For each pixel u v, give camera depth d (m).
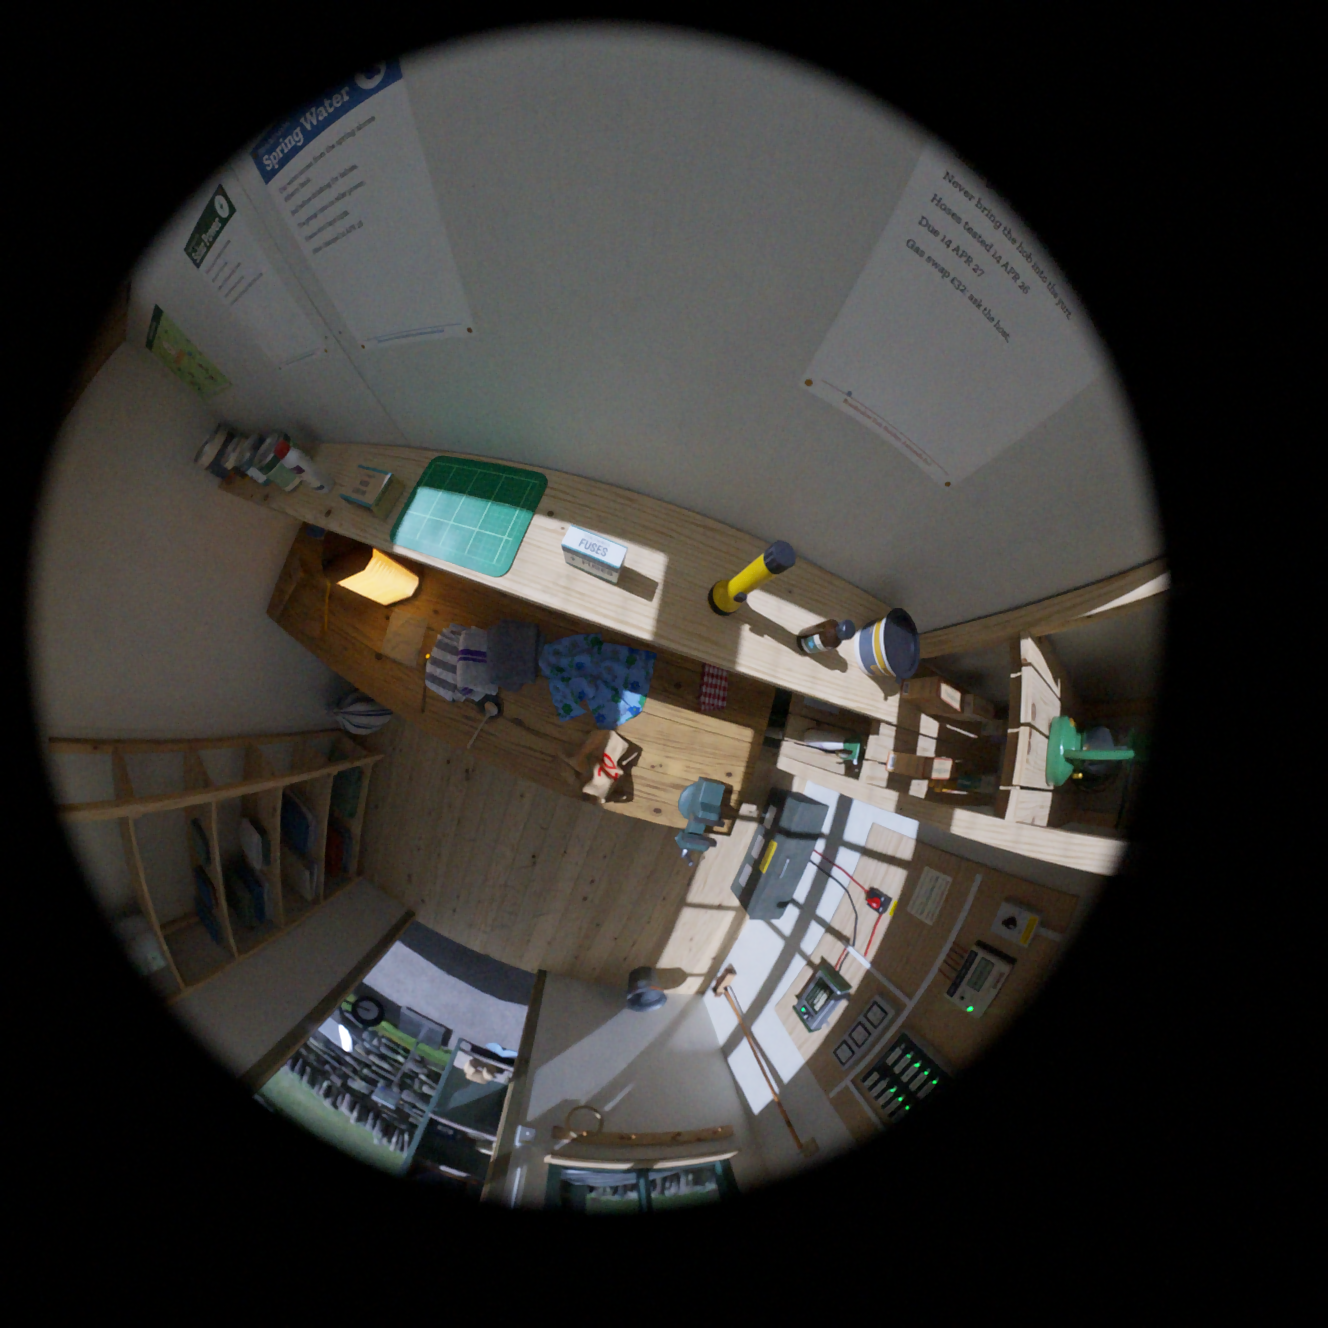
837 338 0.119
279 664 1.003
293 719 1.120
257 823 0.669
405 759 1.589
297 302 0.134
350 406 0.348
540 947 1.292
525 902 1.385
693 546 0.397
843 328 0.110
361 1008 0.783
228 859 0.517
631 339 0.196
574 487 0.419
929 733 0.431
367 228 0.083
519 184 0.074
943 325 0.057
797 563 0.393
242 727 0.769
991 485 0.112
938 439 0.127
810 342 0.134
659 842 1.488
